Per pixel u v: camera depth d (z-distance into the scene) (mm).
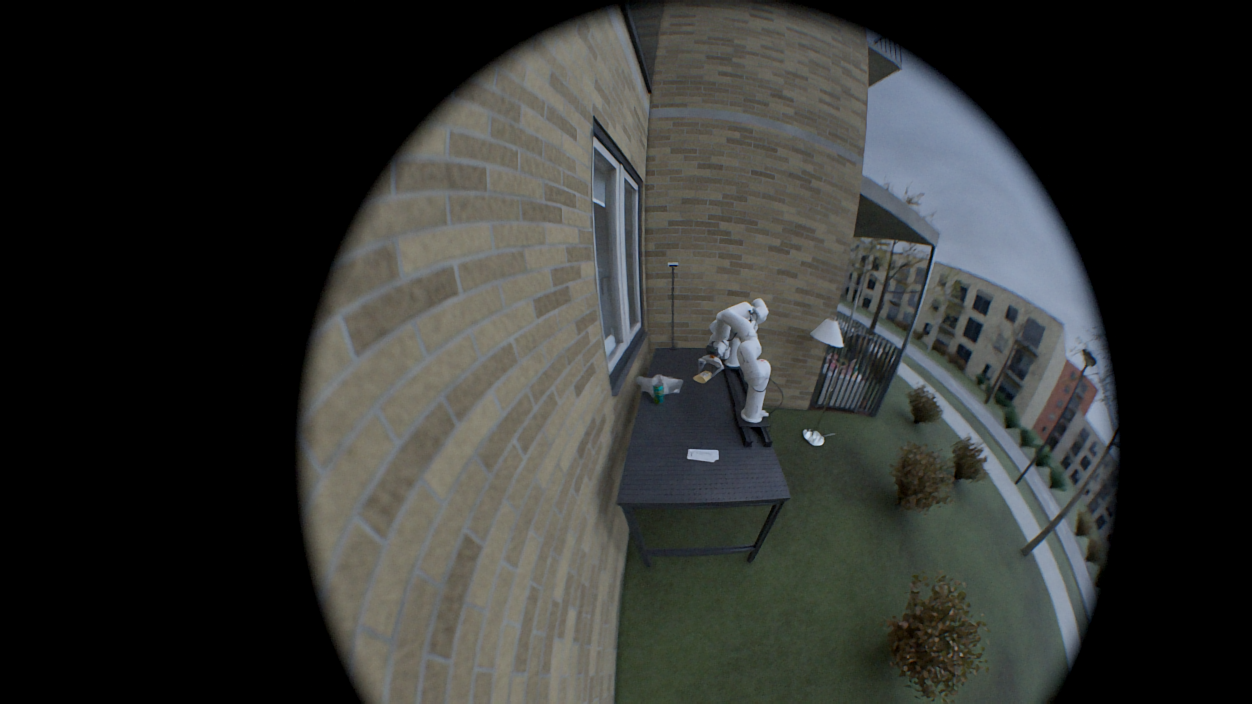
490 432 349
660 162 1060
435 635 127
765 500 953
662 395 1359
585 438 878
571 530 727
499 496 375
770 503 994
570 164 344
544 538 549
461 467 265
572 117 212
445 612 166
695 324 2116
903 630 837
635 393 1780
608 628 955
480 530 303
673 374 1674
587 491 893
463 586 227
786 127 799
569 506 726
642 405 1366
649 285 1820
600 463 1056
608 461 1175
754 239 1579
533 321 455
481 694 163
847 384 2658
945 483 1246
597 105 259
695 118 782
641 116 625
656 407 1358
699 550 1306
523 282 374
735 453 1128
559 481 664
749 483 1003
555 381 617
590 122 296
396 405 116
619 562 1285
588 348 844
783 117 727
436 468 204
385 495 96
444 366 205
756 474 1042
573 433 768
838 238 1489
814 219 1399
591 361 890
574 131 264
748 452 1140
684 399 1437
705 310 2028
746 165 1106
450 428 236
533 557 481
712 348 1194
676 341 2221
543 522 553
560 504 663
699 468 1045
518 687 272
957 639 535
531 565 466
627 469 1009
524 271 364
